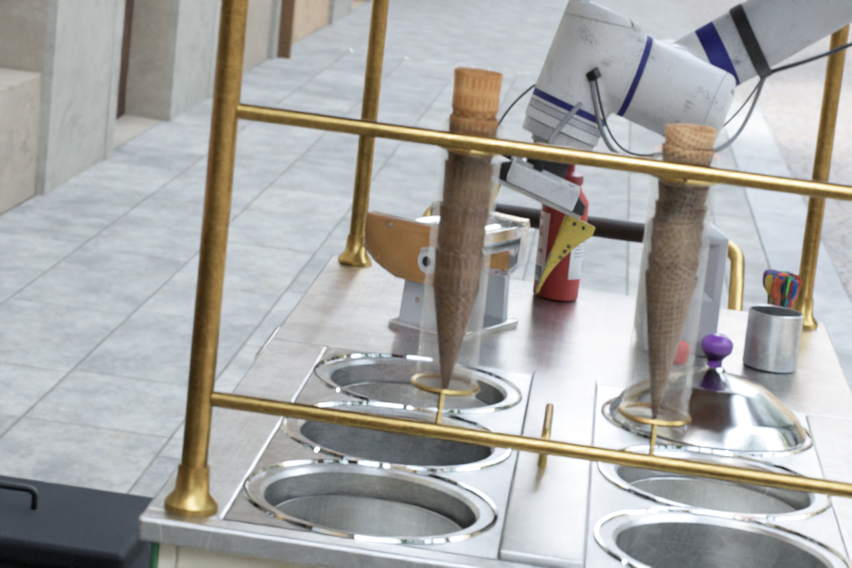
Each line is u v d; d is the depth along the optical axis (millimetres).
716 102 2841
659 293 2107
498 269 3118
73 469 5599
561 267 3307
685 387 2656
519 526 2198
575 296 3331
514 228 3076
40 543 3818
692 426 2609
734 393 2651
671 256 2098
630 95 2844
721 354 2680
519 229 3089
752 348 3036
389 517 2348
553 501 2295
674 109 2843
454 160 2108
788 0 2954
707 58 2966
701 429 2606
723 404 2633
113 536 3893
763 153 13296
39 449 5730
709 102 2840
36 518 3937
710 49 2966
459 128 2099
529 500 2288
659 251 2103
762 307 3081
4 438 5787
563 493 2327
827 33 2975
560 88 2844
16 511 3961
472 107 2092
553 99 2848
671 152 2085
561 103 2844
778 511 2523
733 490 2562
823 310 8800
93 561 3808
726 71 2970
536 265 3331
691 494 2569
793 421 2673
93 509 4024
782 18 2953
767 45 2961
